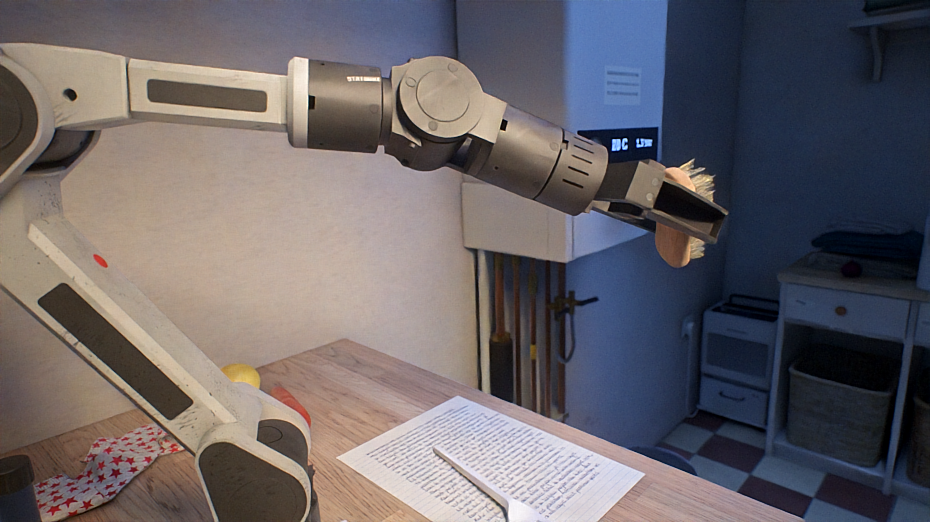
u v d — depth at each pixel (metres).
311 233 1.003
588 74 1.054
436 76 0.367
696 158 2.193
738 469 2.108
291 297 0.992
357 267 1.086
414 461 0.661
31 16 0.685
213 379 0.394
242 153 0.893
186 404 0.369
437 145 0.375
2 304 0.703
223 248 0.893
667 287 2.163
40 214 0.338
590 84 1.064
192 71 0.333
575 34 1.007
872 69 2.089
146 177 0.799
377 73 0.364
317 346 1.046
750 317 2.295
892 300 1.802
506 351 1.337
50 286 0.332
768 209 2.427
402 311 1.187
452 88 0.369
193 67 0.334
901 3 1.828
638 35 1.168
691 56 2.030
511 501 0.563
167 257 0.834
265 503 0.377
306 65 0.351
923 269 1.763
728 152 2.430
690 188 0.406
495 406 0.787
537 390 1.604
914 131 2.041
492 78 1.130
